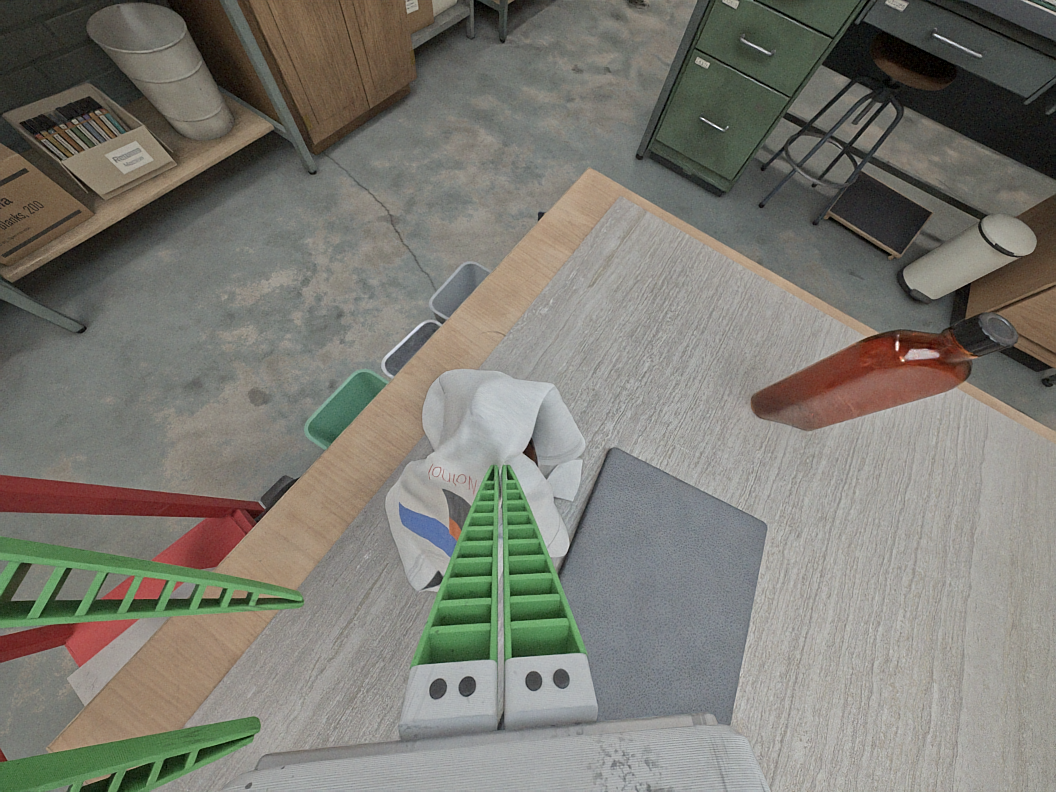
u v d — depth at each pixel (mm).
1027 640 405
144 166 1185
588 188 579
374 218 1494
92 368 1140
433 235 1502
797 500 429
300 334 1270
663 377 467
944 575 420
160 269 1289
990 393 1583
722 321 513
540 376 444
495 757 74
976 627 403
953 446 486
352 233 1453
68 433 1067
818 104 2250
